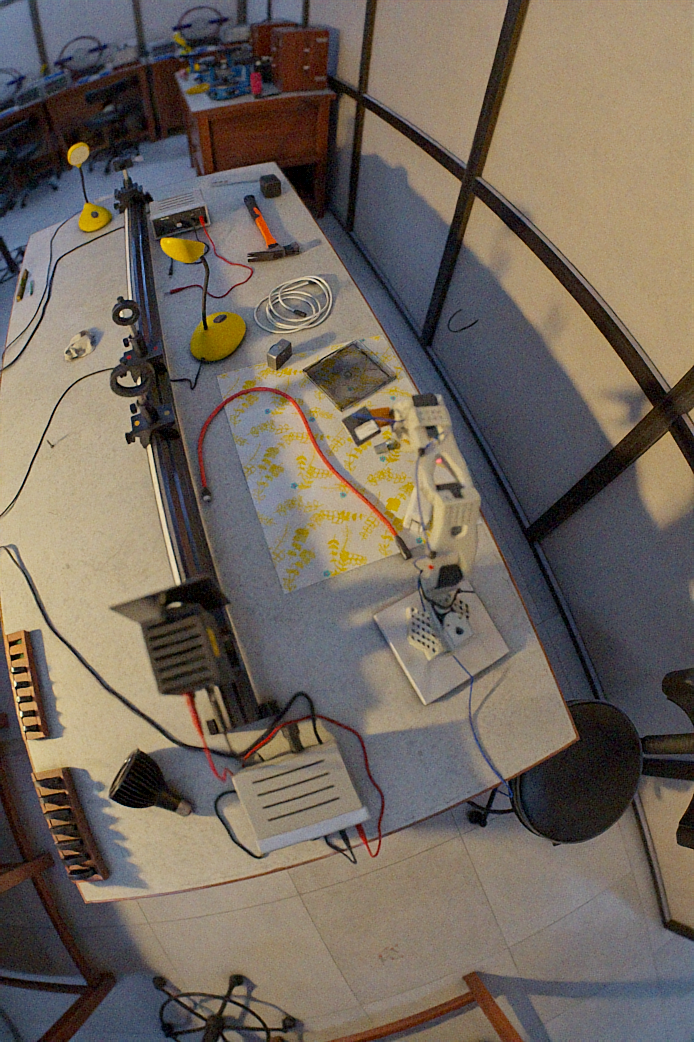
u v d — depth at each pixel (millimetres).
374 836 585
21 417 803
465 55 897
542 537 1663
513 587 748
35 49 1686
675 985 934
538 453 1532
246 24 2404
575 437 1310
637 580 1205
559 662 1570
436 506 536
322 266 1011
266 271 993
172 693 430
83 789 565
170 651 434
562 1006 972
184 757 608
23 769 1246
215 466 790
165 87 2496
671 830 1144
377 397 867
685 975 953
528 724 663
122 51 1979
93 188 2631
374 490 793
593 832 805
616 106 612
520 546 1732
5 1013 667
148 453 731
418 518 722
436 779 624
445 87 1075
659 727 1198
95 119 2263
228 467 791
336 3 1238
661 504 1037
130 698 633
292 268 1002
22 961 868
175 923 1100
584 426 1252
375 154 1731
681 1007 849
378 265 2225
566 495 1411
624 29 428
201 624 447
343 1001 1014
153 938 1058
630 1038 808
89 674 638
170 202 998
